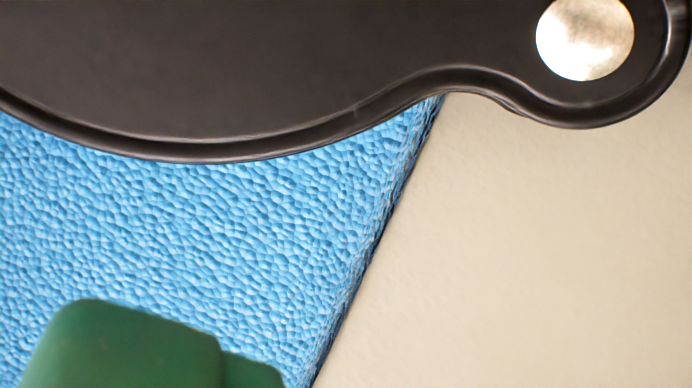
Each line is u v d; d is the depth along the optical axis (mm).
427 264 171
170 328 65
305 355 177
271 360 177
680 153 162
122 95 149
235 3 144
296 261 171
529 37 145
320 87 148
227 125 150
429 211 168
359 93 149
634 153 162
